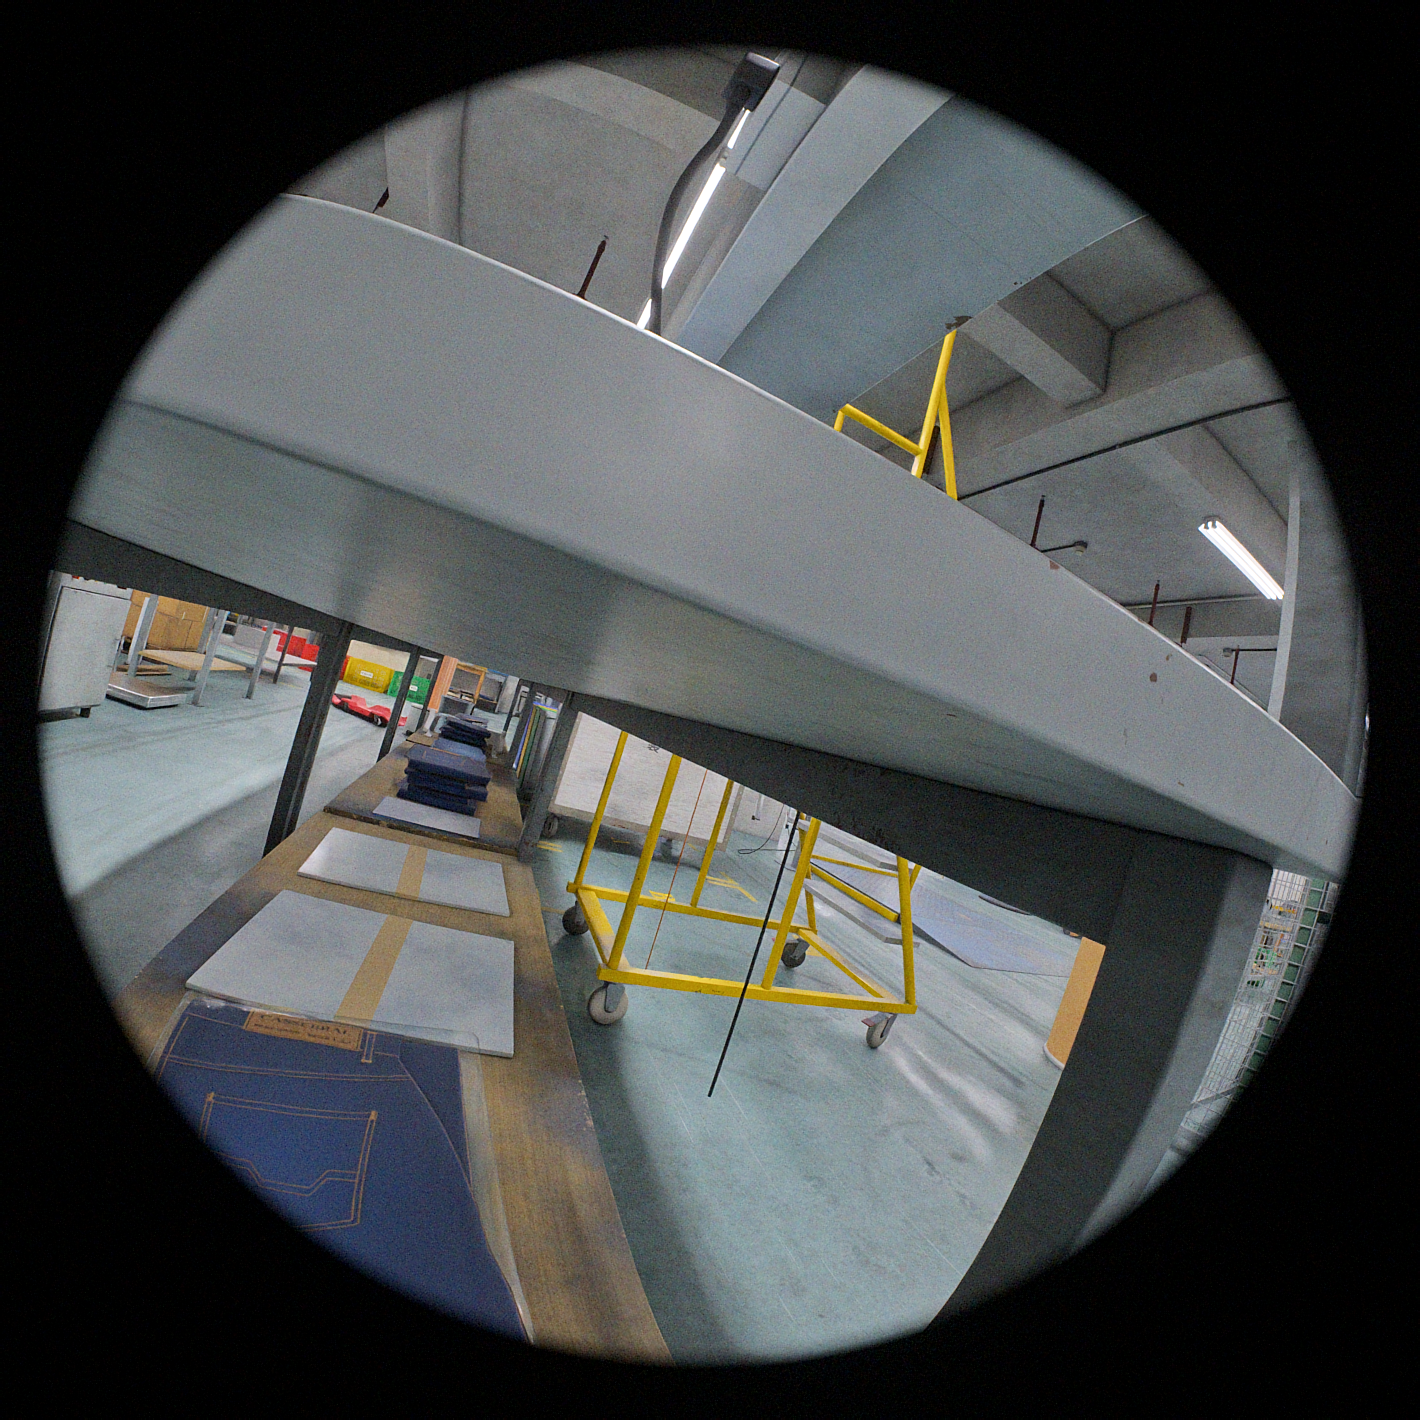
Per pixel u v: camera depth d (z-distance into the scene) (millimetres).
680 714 610
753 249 416
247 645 5709
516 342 60
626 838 3569
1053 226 394
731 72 1933
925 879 5855
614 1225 549
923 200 417
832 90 287
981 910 4850
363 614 506
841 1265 792
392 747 4134
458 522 63
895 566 79
